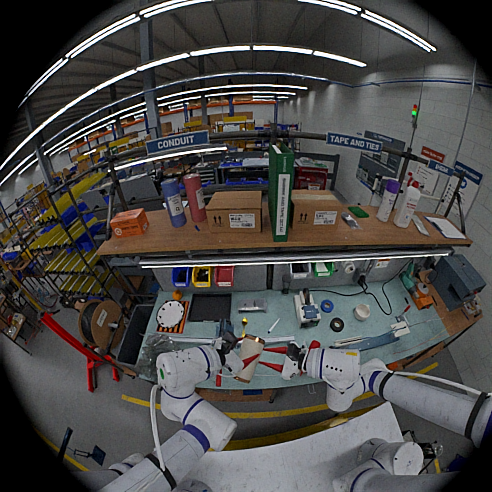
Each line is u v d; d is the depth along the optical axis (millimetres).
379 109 2544
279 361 876
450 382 225
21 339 1150
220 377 730
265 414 1289
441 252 729
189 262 666
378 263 1139
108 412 1046
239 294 1206
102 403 1091
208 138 626
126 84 7515
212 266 1035
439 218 878
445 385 1166
